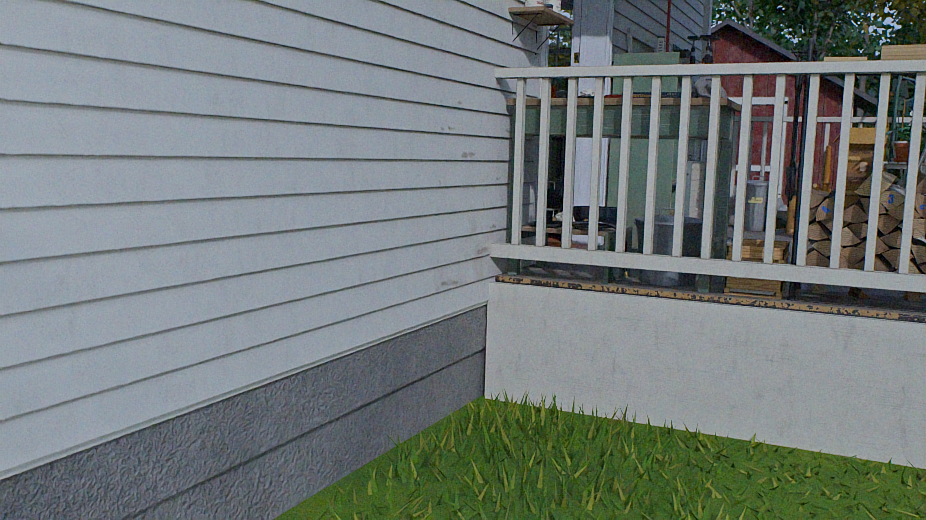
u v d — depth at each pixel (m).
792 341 3.202
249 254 2.248
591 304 3.528
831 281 3.125
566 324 3.585
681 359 3.390
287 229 2.382
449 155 3.264
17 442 1.663
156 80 1.914
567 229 3.550
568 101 3.493
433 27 3.078
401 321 3.025
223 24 2.089
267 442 2.410
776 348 3.230
